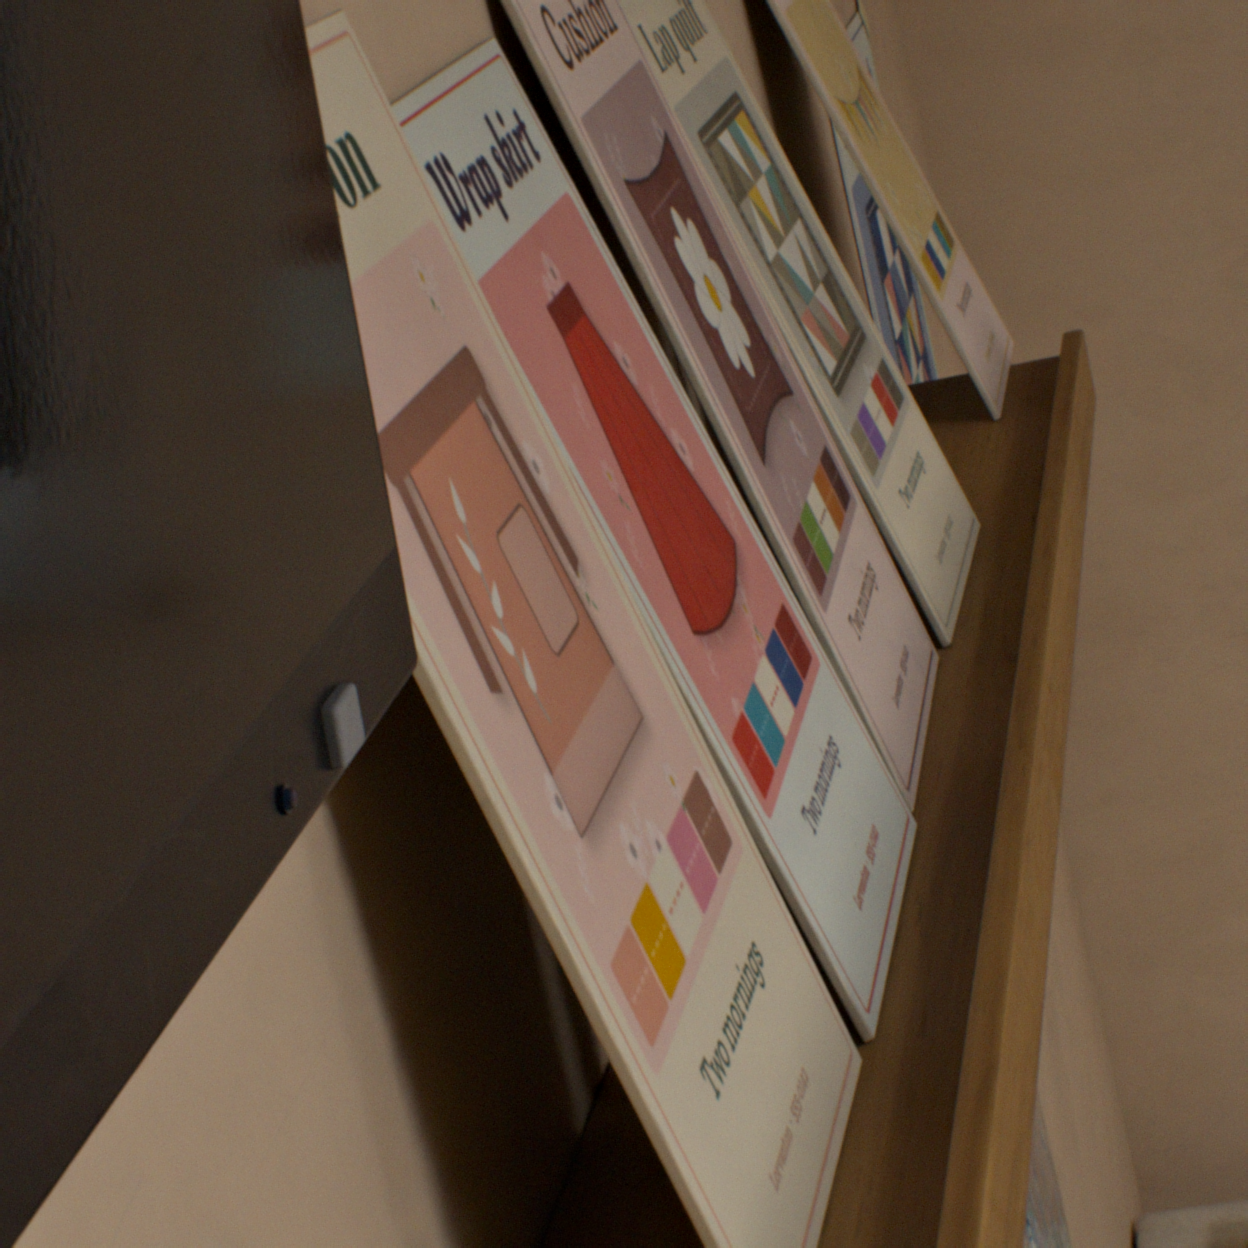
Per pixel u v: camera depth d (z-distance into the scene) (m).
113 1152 0.668
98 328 0.518
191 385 0.560
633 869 0.896
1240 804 2.715
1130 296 2.613
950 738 1.313
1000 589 1.500
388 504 0.683
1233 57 2.552
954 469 1.735
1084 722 2.714
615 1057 0.832
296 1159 0.773
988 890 1.111
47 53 0.509
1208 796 2.717
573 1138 1.022
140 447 0.531
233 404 0.582
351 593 0.643
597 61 1.267
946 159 2.604
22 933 0.461
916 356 2.253
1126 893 2.749
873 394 1.515
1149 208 2.592
